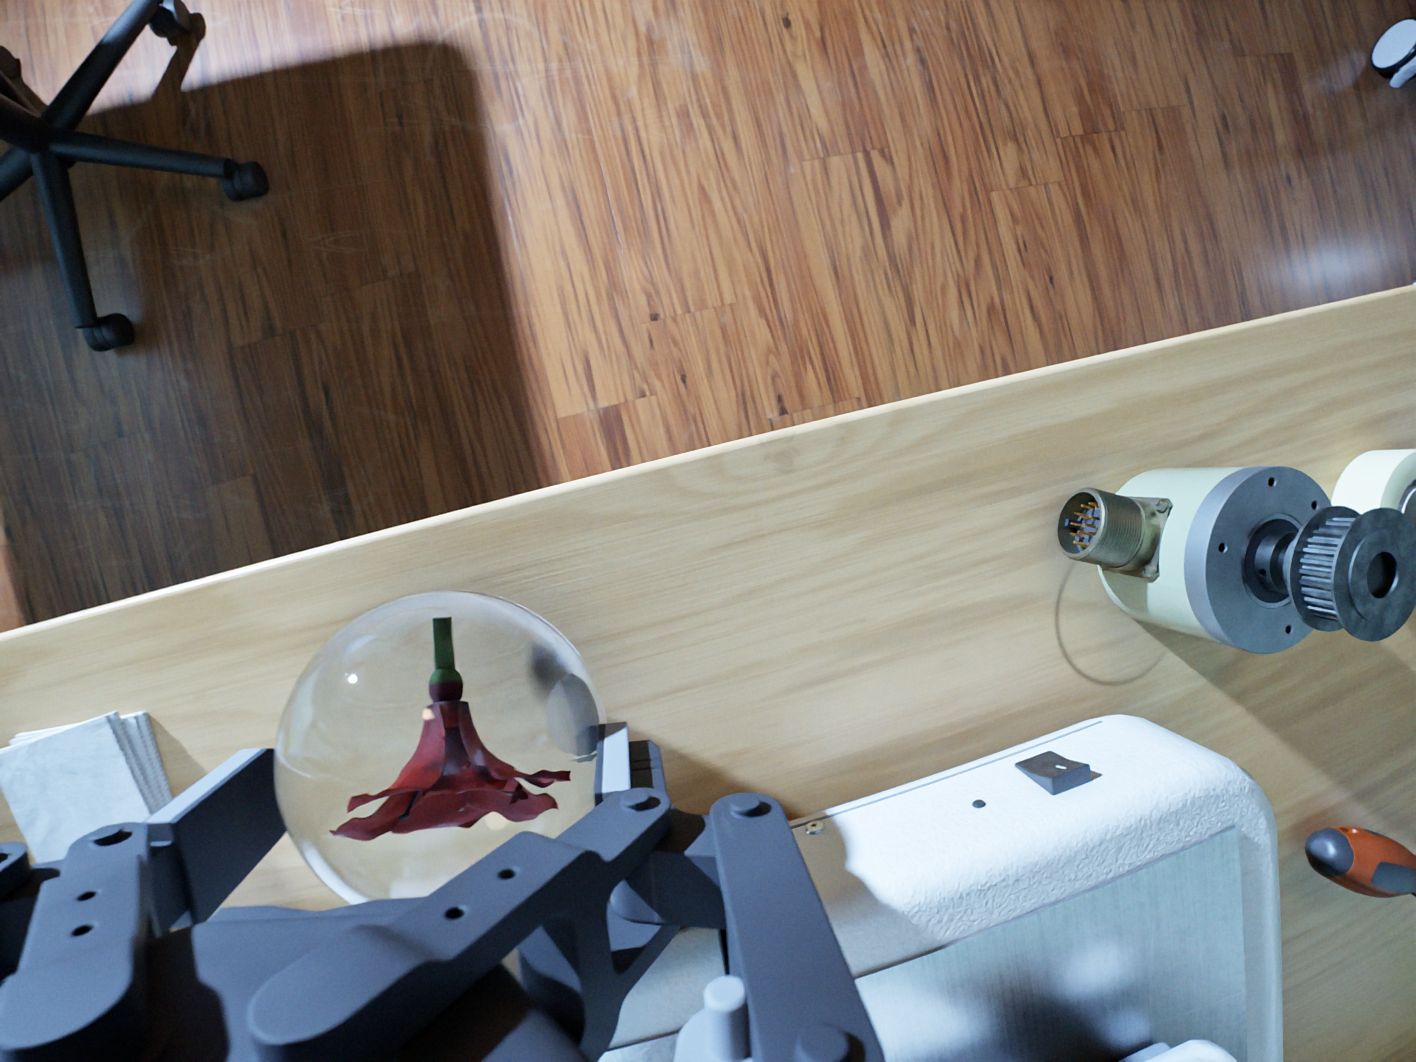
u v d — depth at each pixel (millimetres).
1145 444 212
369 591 187
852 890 150
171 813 104
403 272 895
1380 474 208
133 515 869
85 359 848
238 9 842
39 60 810
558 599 194
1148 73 1003
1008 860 149
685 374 947
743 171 939
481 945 67
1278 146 1039
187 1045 56
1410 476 205
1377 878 206
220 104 849
